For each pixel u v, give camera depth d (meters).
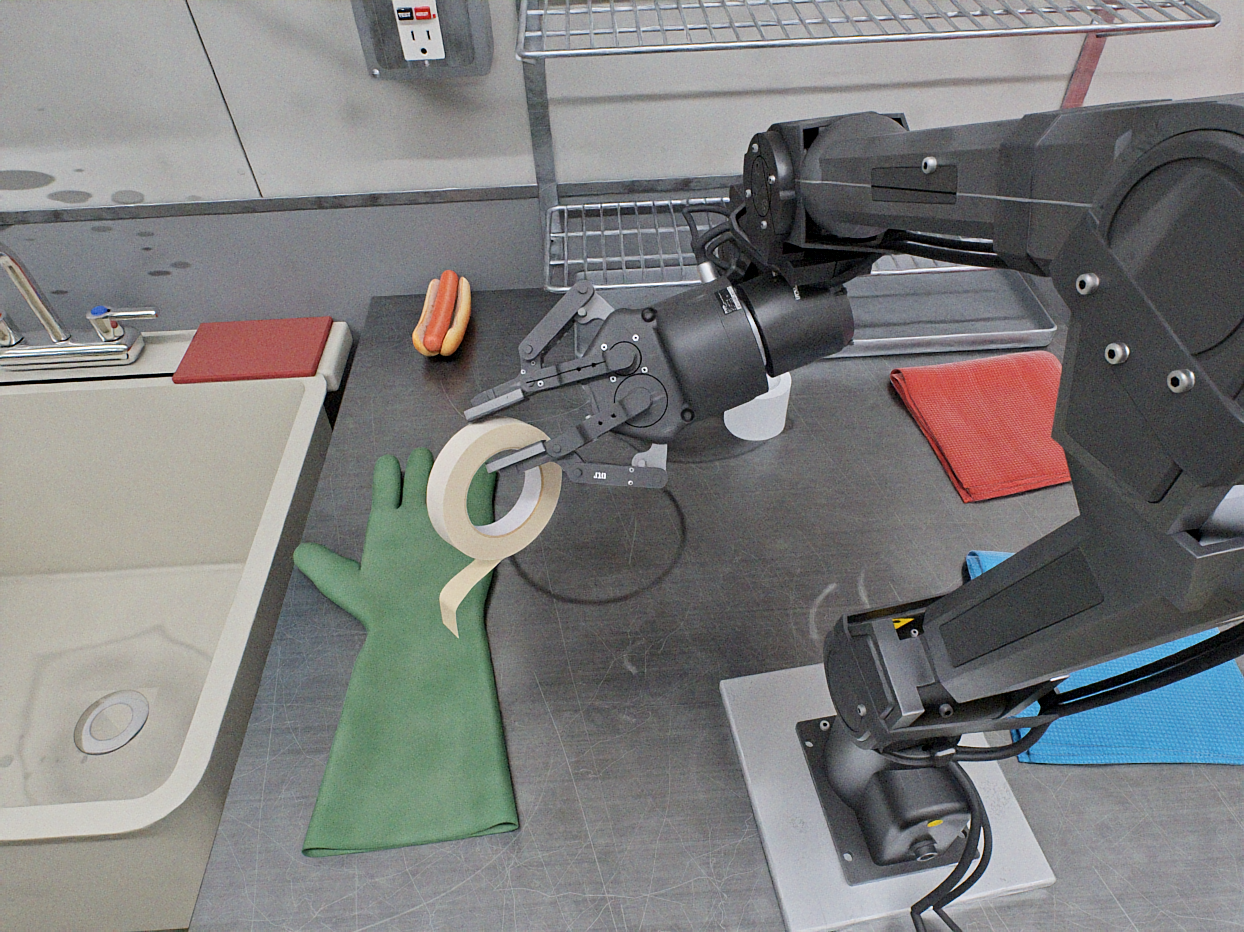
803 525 0.654
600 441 0.728
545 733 0.537
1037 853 0.466
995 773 0.499
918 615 0.412
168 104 0.738
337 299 0.899
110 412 0.868
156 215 0.814
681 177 0.815
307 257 0.859
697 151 0.797
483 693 0.540
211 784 0.586
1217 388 0.162
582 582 0.621
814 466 0.699
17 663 0.962
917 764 0.420
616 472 0.472
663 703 0.550
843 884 0.458
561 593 0.615
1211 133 0.154
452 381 0.792
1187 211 0.161
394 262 0.869
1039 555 0.263
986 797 0.489
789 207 0.394
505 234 0.852
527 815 0.500
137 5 0.678
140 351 0.878
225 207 0.812
